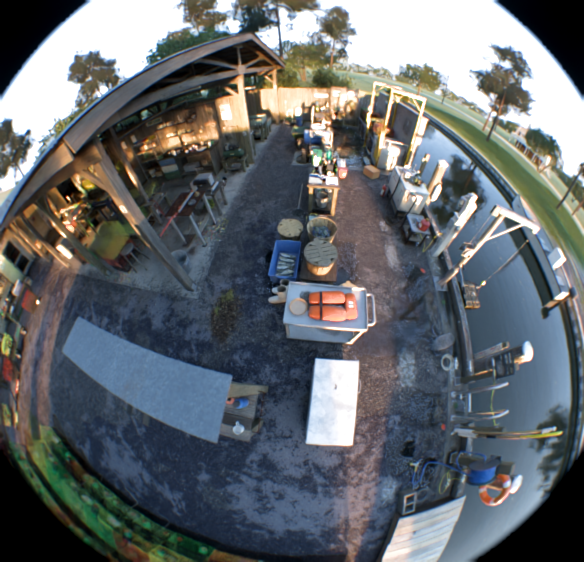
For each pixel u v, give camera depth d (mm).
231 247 3681
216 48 1569
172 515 1070
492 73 4643
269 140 6544
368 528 1042
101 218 4414
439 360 2393
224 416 1528
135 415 1999
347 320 2049
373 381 2357
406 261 3396
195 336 2771
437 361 2390
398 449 1770
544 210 5085
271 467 1772
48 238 4902
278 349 2670
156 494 1263
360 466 1711
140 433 1847
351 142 6387
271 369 2520
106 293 3195
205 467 1707
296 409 2220
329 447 1911
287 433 2043
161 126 4070
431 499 1123
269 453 1887
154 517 933
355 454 1821
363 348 2621
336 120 7390
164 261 2411
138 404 706
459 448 1532
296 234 3377
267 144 6315
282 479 1669
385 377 2370
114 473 1261
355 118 7336
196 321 2904
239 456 1848
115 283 3328
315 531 1116
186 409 736
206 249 3684
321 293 2152
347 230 3827
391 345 2610
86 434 1529
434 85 20829
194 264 3501
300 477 1683
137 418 1978
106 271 3350
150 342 2688
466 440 1480
